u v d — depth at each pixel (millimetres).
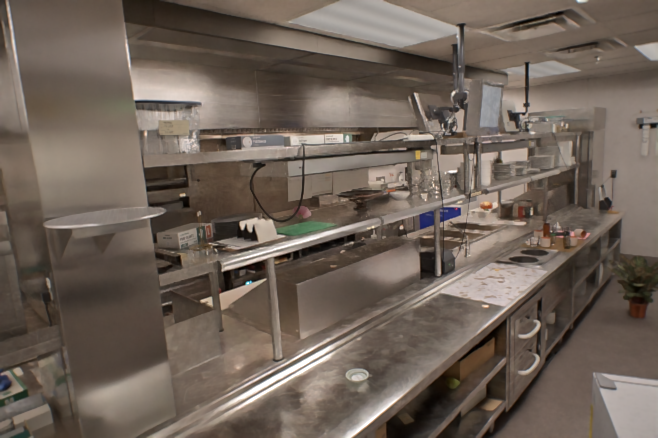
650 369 3175
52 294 1219
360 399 1616
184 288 3687
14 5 1082
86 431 1282
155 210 1198
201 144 4714
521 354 2669
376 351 1985
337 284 2219
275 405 1612
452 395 2158
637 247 5640
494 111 2716
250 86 3113
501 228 4215
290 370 1828
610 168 5713
